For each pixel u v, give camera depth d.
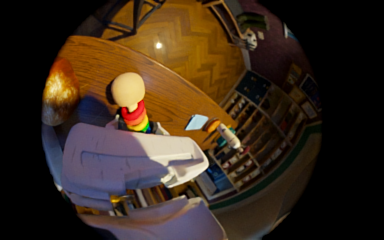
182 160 0.106
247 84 1.522
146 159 0.079
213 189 2.288
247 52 0.989
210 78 1.307
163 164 0.086
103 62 0.057
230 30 0.594
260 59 0.857
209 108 0.254
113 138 0.070
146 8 0.215
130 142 0.081
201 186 2.284
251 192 1.163
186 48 0.778
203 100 0.212
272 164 0.942
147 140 0.099
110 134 0.071
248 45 0.584
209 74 1.234
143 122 0.123
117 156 0.060
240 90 1.658
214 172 6.236
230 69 1.350
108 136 0.067
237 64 1.322
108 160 0.051
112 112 0.112
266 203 0.490
